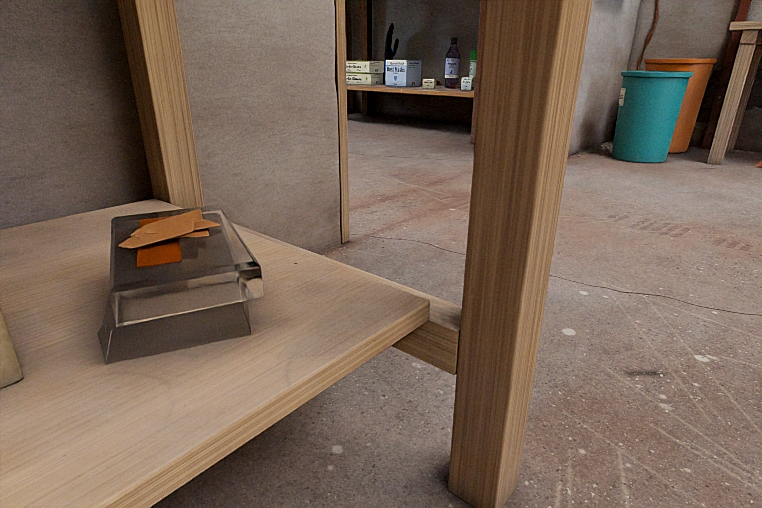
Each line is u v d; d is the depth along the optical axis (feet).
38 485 0.678
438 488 1.380
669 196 4.300
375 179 4.837
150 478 0.696
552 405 1.712
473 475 1.283
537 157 0.919
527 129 0.916
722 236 3.346
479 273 1.082
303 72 2.580
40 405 0.830
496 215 1.012
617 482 1.406
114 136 1.948
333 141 2.875
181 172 1.972
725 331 2.188
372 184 4.648
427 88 7.831
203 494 1.359
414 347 1.283
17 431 0.774
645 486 1.395
